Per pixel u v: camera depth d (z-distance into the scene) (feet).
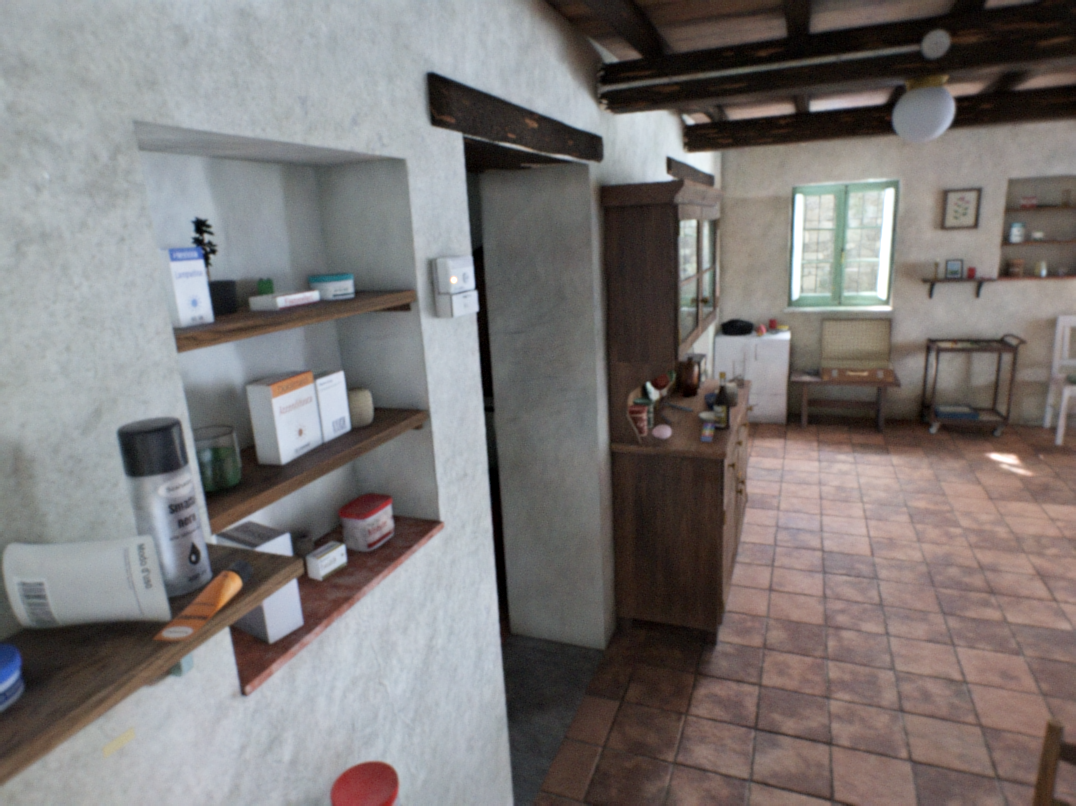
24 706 1.918
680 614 9.687
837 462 16.434
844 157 18.477
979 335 18.366
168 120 2.766
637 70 8.000
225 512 3.154
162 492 2.388
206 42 2.921
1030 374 18.164
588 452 8.968
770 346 19.139
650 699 8.590
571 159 7.444
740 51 7.559
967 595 10.512
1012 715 7.997
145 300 2.705
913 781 7.164
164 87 2.743
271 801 3.482
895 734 7.804
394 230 4.559
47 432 2.374
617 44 8.247
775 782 7.230
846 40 7.165
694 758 7.610
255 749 3.363
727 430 9.671
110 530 2.607
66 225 2.406
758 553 12.174
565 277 8.491
